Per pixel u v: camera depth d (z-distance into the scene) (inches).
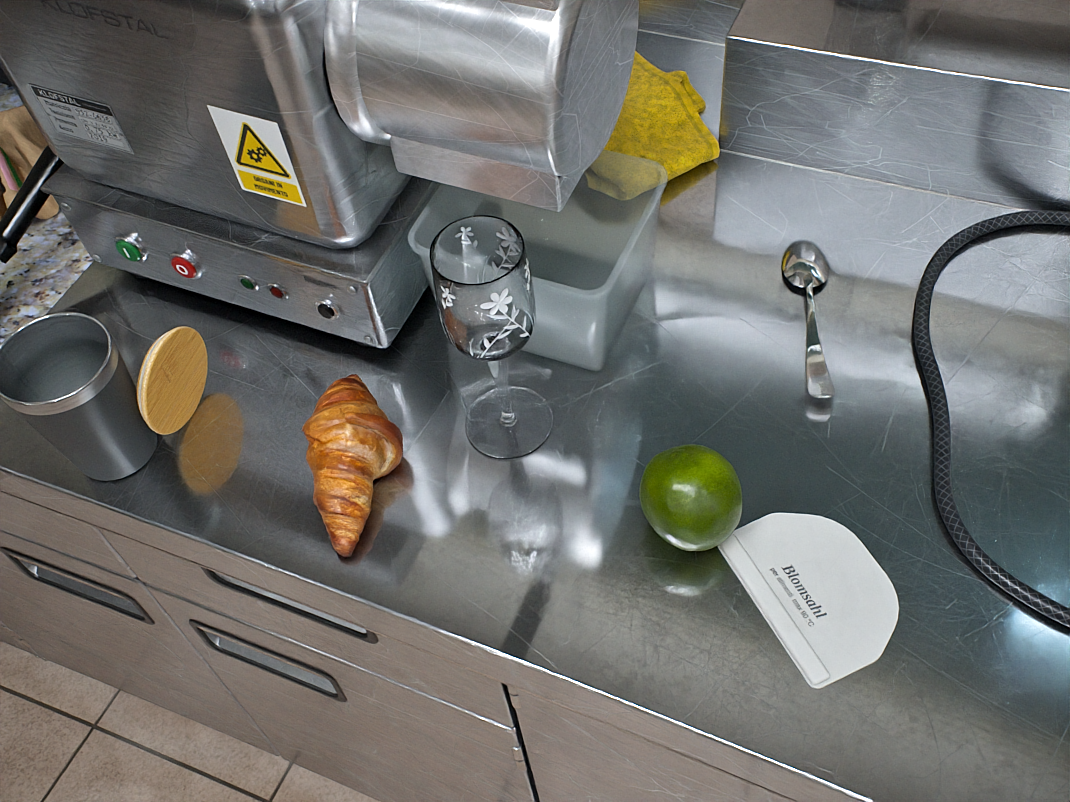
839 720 28.16
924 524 31.12
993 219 36.87
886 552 30.72
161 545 34.78
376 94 28.65
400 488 33.40
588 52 27.34
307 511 33.23
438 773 46.84
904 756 27.54
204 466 34.55
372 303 33.85
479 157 30.01
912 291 36.01
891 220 37.89
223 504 33.66
